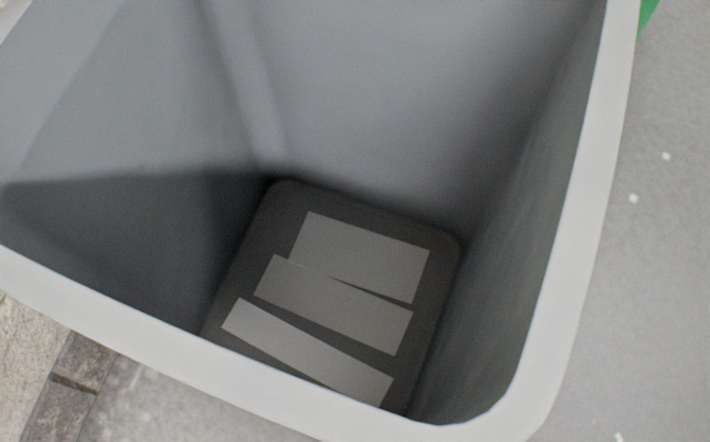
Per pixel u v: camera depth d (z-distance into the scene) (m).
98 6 0.330
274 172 0.657
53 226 0.354
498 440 0.191
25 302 0.215
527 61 0.401
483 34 0.397
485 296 0.348
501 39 0.395
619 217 0.651
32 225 0.334
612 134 0.234
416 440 0.192
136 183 0.430
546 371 0.199
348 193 0.656
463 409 0.257
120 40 0.361
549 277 0.212
